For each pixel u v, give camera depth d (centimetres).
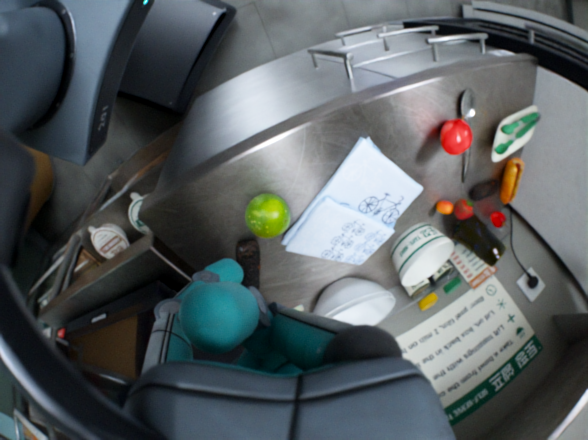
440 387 41.4
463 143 27.5
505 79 27.9
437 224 49.4
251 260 33.2
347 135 27.6
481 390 35.6
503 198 49.9
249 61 89.1
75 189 90.0
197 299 5.3
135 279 31.3
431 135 31.6
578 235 33.3
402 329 56.5
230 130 35.0
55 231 96.2
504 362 37.4
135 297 29.7
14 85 5.4
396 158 32.5
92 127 18.2
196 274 12.2
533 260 50.8
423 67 32.0
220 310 5.2
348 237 38.3
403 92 25.7
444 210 41.4
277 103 36.7
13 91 5.6
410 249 42.7
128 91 59.1
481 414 31.1
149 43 52.0
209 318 5.1
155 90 63.4
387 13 87.0
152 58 55.8
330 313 41.0
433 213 45.6
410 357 50.1
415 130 30.1
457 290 57.4
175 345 6.9
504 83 28.5
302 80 42.9
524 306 44.2
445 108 29.0
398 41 51.9
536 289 44.3
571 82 21.6
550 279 43.8
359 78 34.5
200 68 68.4
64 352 24.7
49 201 84.1
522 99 32.4
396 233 45.3
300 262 41.0
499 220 55.5
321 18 83.7
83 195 94.5
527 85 30.2
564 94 25.4
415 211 42.7
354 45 59.1
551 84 28.0
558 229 41.6
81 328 28.3
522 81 29.1
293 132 25.3
